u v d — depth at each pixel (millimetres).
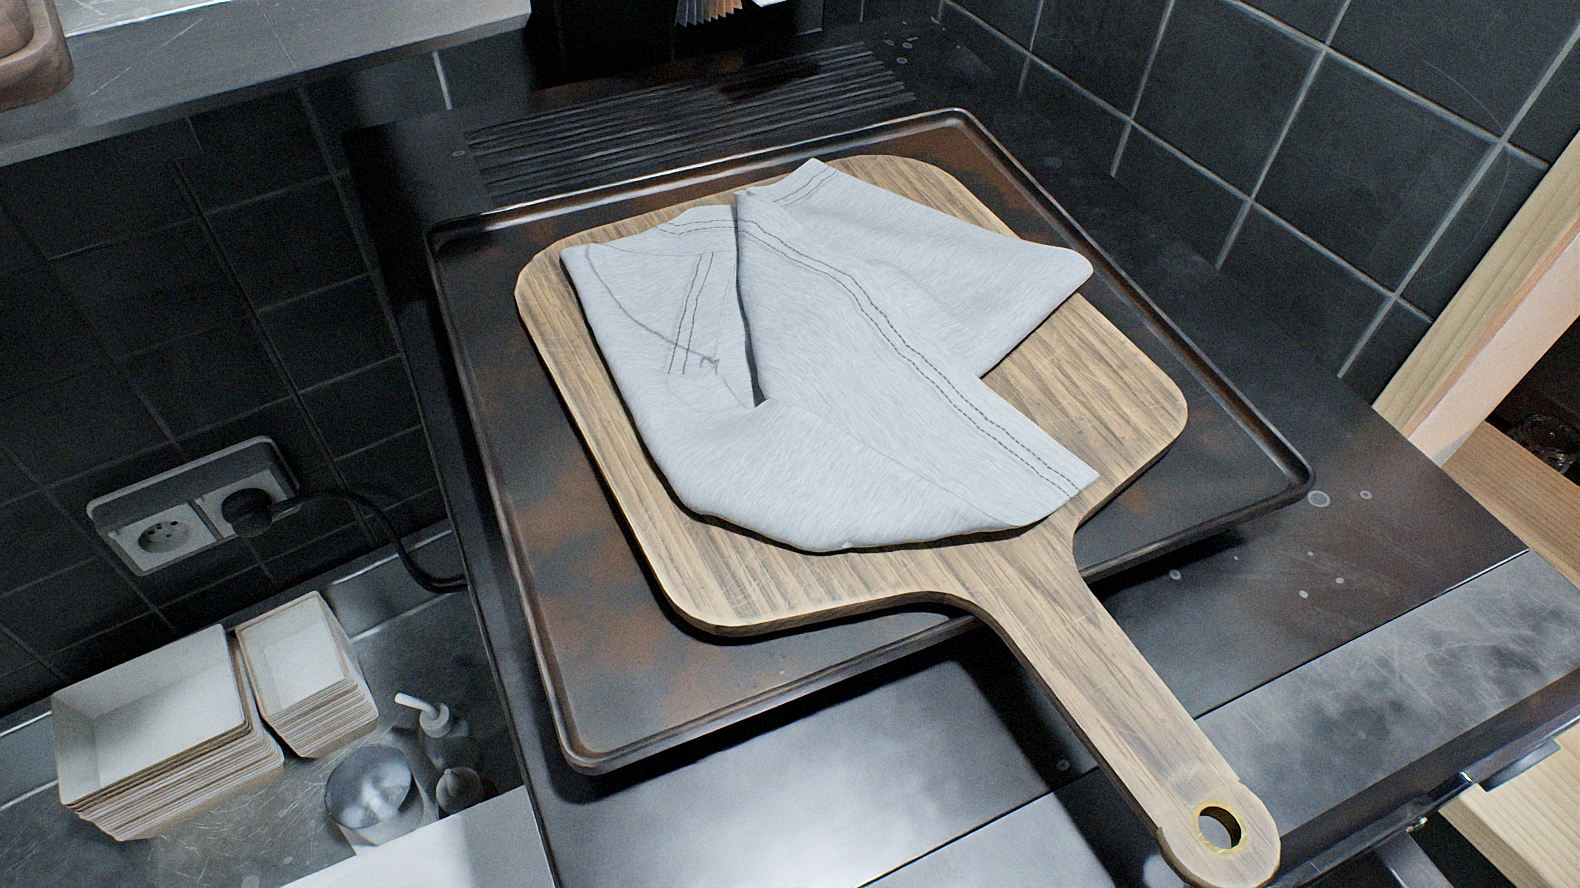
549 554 393
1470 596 424
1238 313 540
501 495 409
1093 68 660
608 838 351
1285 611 417
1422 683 397
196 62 321
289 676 969
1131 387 440
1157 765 322
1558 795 612
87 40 301
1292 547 439
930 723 381
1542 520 752
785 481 377
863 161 571
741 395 435
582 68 812
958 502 368
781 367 412
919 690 390
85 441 791
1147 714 334
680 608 362
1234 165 595
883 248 495
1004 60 730
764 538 383
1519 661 405
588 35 795
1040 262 481
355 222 793
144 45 310
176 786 901
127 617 940
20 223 658
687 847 349
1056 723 382
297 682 965
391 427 963
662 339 457
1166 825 309
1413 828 482
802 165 565
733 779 365
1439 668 402
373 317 864
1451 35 464
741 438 394
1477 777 386
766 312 436
